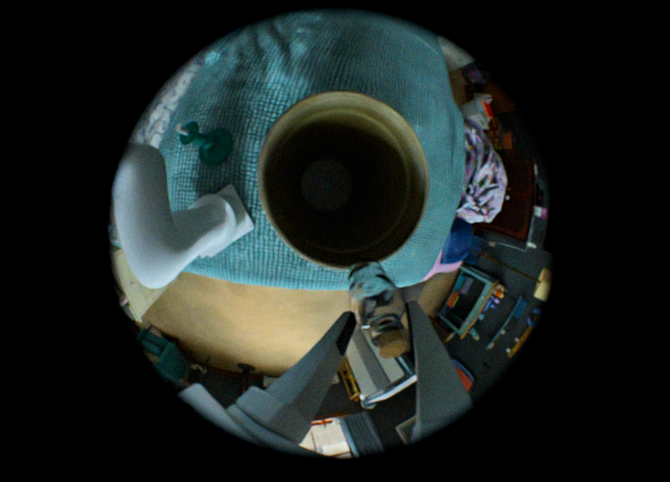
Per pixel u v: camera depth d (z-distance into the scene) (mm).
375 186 302
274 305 1144
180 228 124
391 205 264
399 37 225
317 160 331
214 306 993
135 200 50
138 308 285
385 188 278
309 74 252
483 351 994
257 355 1280
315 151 279
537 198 496
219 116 233
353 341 1047
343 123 200
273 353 1323
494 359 729
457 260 656
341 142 262
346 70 264
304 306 1224
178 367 646
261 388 1216
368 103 148
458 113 395
